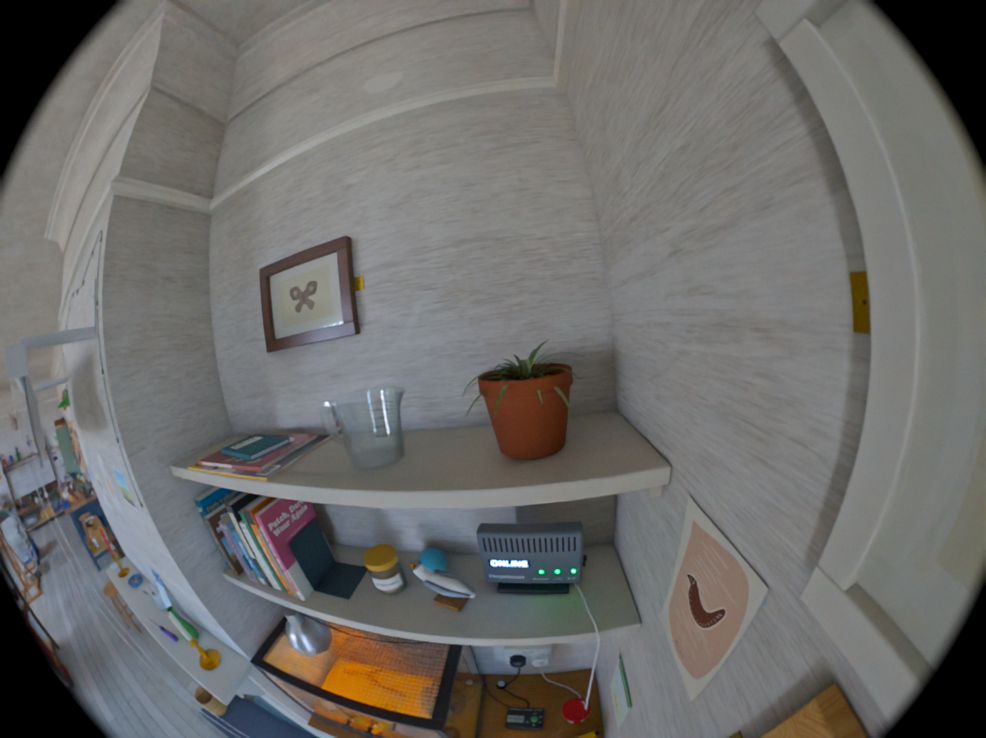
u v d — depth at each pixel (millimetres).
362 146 488
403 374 564
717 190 156
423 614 445
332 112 473
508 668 724
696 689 149
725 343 192
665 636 263
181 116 300
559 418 383
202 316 559
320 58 423
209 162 475
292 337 551
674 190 215
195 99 309
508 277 516
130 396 326
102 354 260
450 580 466
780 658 74
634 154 268
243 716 505
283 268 527
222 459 428
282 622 562
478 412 563
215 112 409
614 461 345
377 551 520
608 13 158
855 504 55
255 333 583
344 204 514
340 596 474
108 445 315
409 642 572
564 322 521
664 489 329
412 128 475
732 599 152
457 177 490
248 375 605
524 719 515
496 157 476
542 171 475
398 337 552
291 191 516
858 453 59
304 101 467
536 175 477
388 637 586
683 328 260
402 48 427
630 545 464
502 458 406
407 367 561
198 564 403
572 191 477
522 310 524
